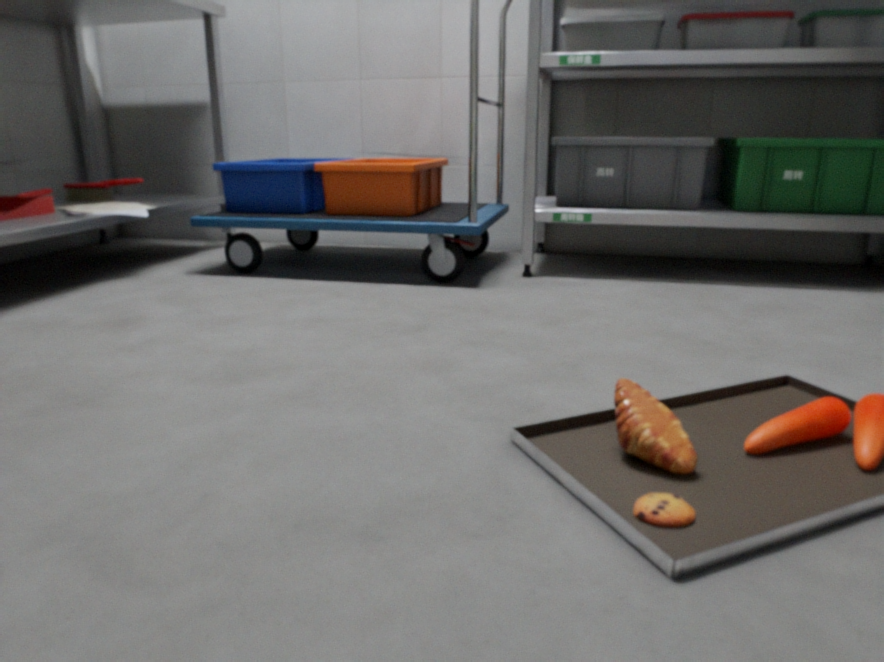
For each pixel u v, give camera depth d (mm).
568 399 1049
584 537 689
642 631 557
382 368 1192
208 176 2585
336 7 2289
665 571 629
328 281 1899
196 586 615
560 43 2154
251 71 2425
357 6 2272
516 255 2293
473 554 662
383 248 2444
